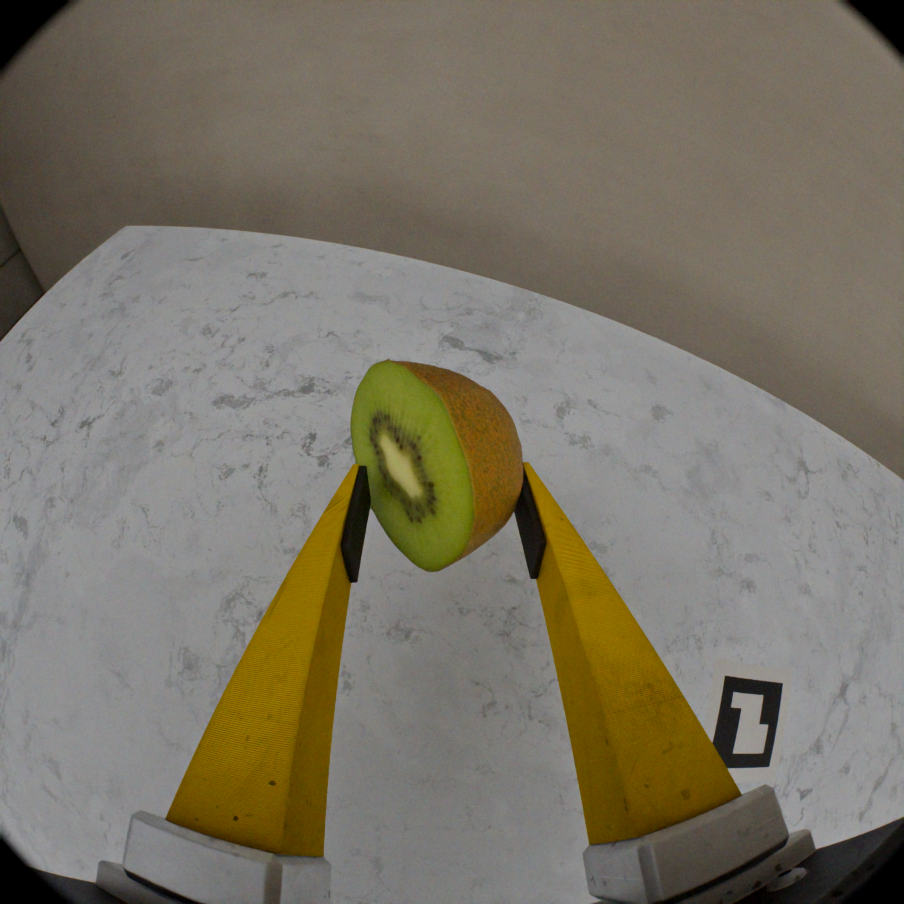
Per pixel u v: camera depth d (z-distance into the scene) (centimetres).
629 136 21.8
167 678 12.8
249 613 15.2
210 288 26.8
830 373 28.6
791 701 14.0
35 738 8.5
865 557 19.1
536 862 10.3
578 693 6.2
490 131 25.3
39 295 73.8
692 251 27.3
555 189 27.9
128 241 32.2
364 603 16.2
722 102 16.2
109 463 17.9
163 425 19.7
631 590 17.4
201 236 31.8
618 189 25.8
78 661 11.9
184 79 23.0
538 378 24.1
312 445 20.1
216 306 25.6
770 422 24.9
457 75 21.6
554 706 14.4
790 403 34.0
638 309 34.4
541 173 27.1
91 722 10.4
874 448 31.3
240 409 20.8
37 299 73.6
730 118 16.9
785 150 16.5
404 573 17.1
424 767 12.6
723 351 33.6
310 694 5.5
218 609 15.0
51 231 49.5
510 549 18.1
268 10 17.0
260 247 30.3
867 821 7.7
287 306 25.9
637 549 18.6
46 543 14.5
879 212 14.8
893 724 11.6
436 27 18.2
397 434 10.1
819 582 18.0
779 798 10.8
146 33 16.5
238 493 18.1
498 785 12.4
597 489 20.3
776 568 18.4
